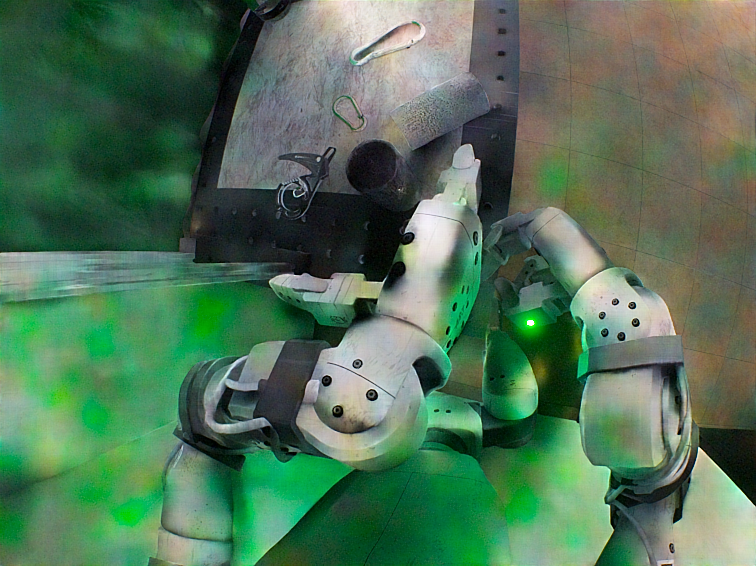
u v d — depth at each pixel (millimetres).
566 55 876
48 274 128
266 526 415
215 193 522
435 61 372
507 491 598
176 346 627
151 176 446
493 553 151
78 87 251
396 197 335
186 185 532
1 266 185
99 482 338
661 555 83
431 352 129
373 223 423
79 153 295
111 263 373
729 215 685
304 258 449
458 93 311
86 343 393
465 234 152
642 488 117
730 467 446
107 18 226
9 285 99
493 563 142
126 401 487
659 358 100
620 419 101
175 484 171
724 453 524
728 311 712
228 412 154
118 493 342
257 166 482
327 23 423
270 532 404
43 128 215
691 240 776
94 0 186
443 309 142
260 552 354
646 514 124
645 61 744
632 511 136
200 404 167
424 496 222
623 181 867
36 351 286
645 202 842
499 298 1061
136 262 423
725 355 718
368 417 109
